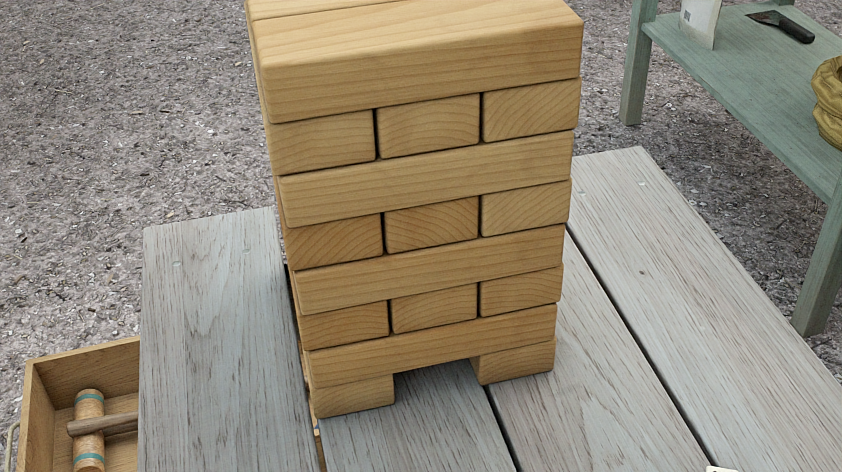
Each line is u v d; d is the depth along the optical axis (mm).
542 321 632
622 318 731
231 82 2700
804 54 2045
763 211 2073
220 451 623
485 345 633
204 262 797
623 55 2762
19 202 2210
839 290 1838
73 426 1491
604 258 784
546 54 491
